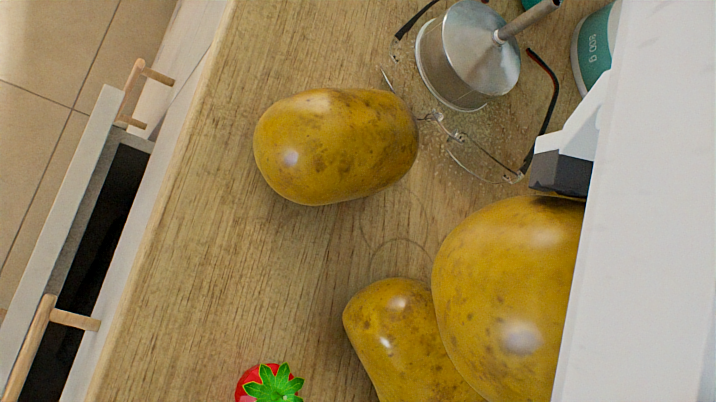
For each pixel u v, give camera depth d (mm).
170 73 655
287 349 342
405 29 408
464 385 308
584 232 118
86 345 415
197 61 458
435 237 412
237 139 354
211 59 359
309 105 308
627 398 95
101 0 1201
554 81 475
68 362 632
